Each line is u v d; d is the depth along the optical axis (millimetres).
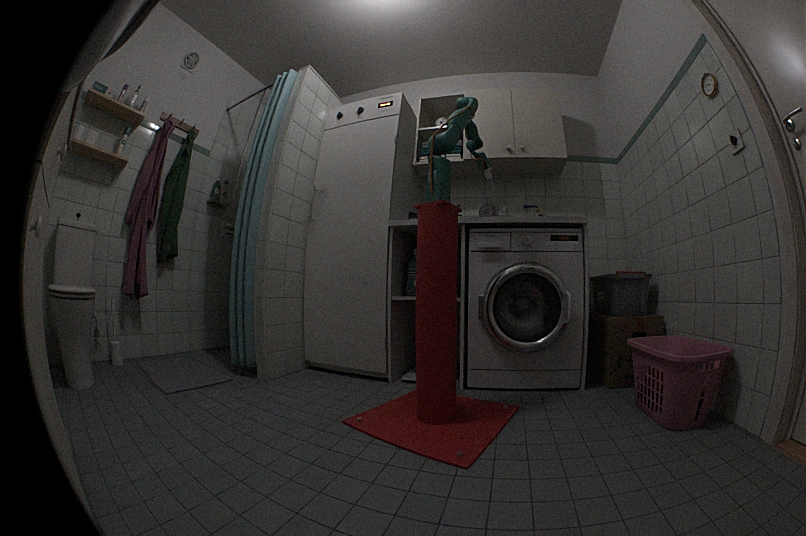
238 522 286
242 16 956
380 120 1588
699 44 598
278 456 601
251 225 1244
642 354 974
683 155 1016
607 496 488
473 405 1170
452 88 2181
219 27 932
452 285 1025
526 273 1375
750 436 480
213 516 260
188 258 1398
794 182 395
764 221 544
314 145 1598
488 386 1406
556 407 1132
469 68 2086
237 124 1689
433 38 1702
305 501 446
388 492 552
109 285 673
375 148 1576
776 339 476
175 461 351
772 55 268
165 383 745
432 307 989
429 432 897
